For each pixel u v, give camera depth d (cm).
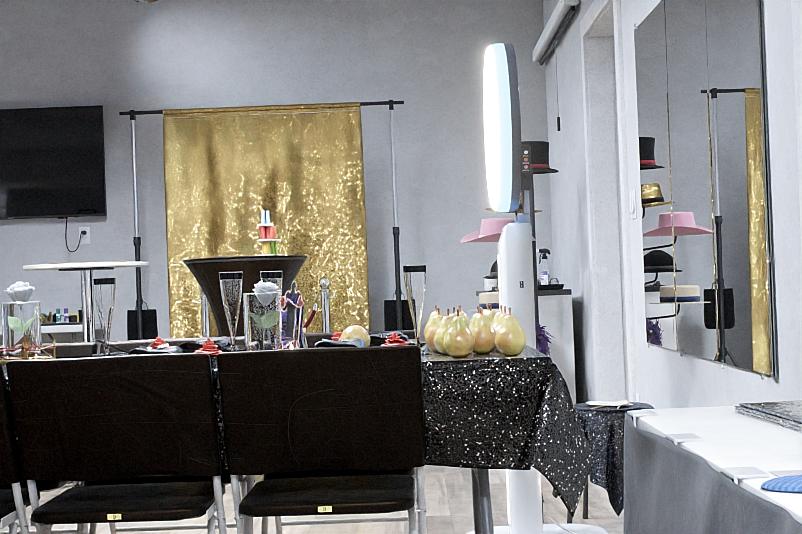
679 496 139.6
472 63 860.0
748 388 364.4
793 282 317.4
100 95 862.0
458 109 859.7
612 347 657.5
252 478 364.0
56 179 853.1
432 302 858.5
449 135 859.6
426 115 859.9
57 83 862.4
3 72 862.8
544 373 297.0
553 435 291.3
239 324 634.2
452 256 858.7
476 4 860.4
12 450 299.2
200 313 822.3
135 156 821.0
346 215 818.6
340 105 819.4
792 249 317.1
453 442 300.9
